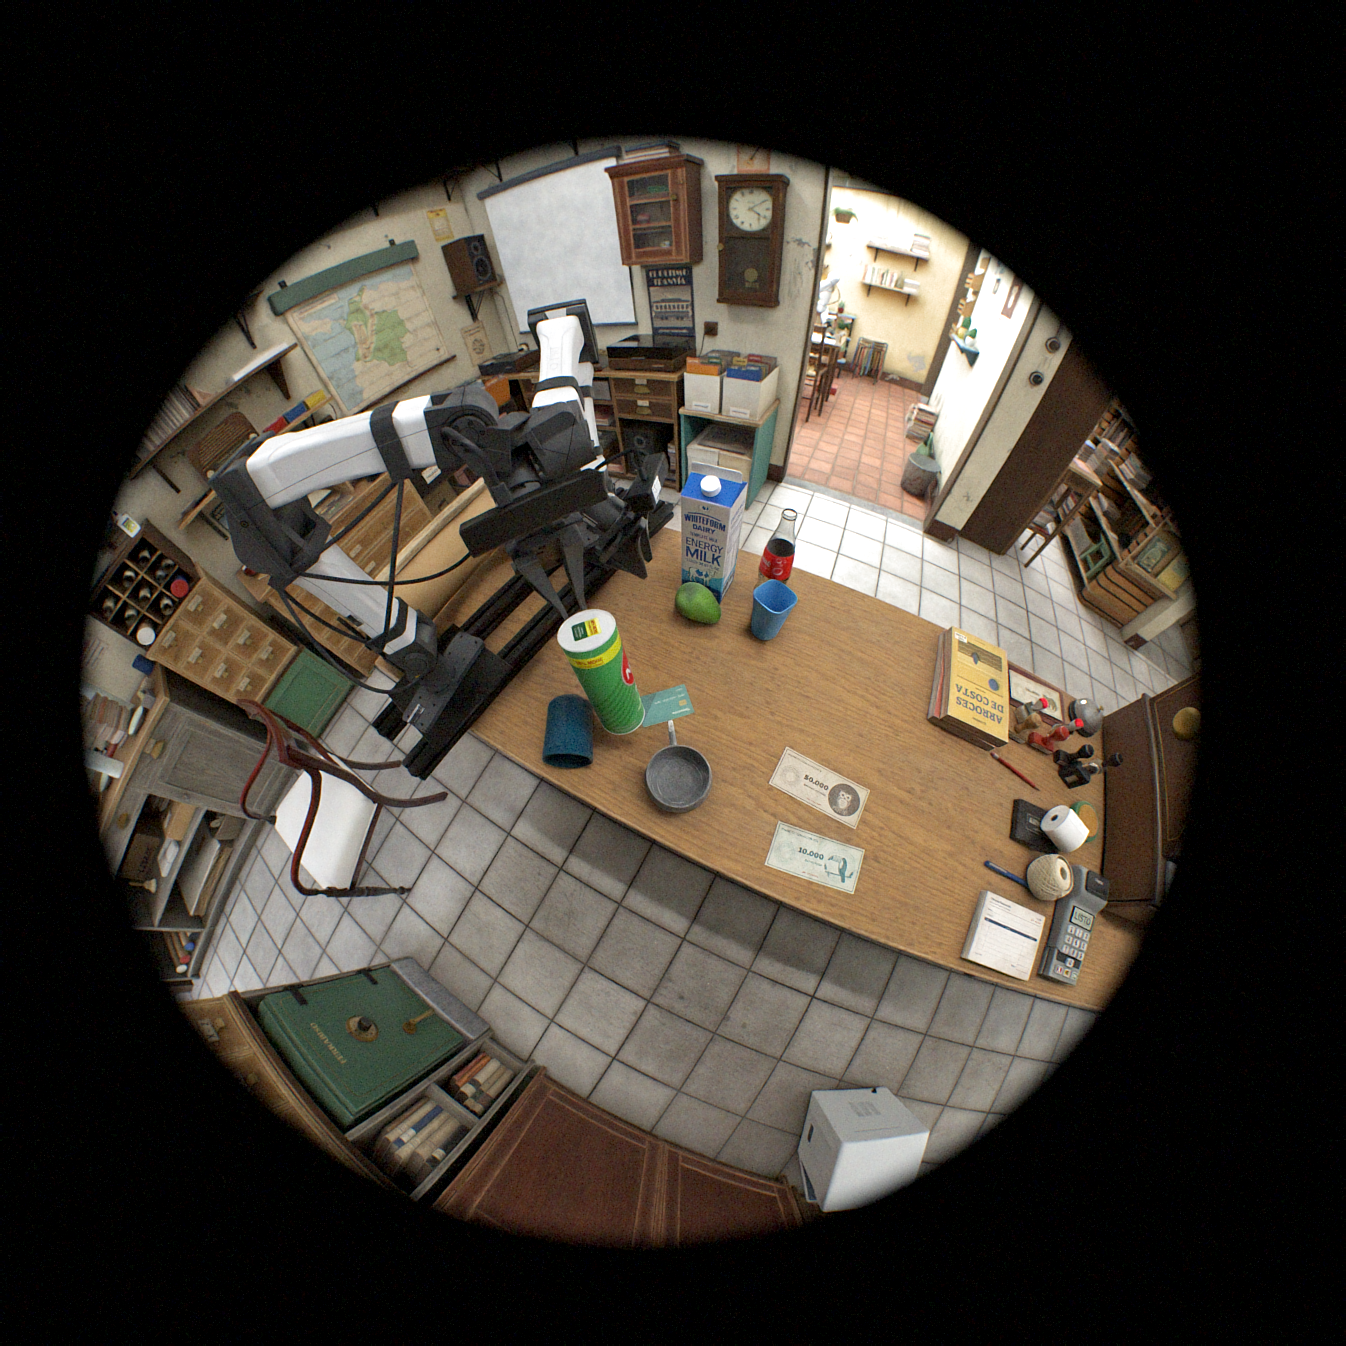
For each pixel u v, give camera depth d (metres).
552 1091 0.868
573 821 1.436
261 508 0.216
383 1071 0.583
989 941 0.346
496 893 1.321
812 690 0.578
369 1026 0.683
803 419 2.832
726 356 1.586
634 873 1.322
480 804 1.500
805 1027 0.982
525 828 1.437
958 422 1.802
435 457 0.266
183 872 1.196
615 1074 0.966
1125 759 0.371
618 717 0.465
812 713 0.560
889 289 2.422
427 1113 0.572
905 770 0.499
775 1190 0.599
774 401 1.789
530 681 0.640
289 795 1.076
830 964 1.079
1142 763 0.329
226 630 1.083
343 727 1.760
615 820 1.423
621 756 0.561
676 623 0.665
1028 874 0.375
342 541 1.434
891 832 0.461
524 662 0.647
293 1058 0.461
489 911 1.288
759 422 1.650
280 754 0.729
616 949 1.195
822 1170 0.551
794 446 2.580
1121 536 1.298
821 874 0.450
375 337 1.344
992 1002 0.861
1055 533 1.501
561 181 0.949
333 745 1.713
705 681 0.606
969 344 1.465
